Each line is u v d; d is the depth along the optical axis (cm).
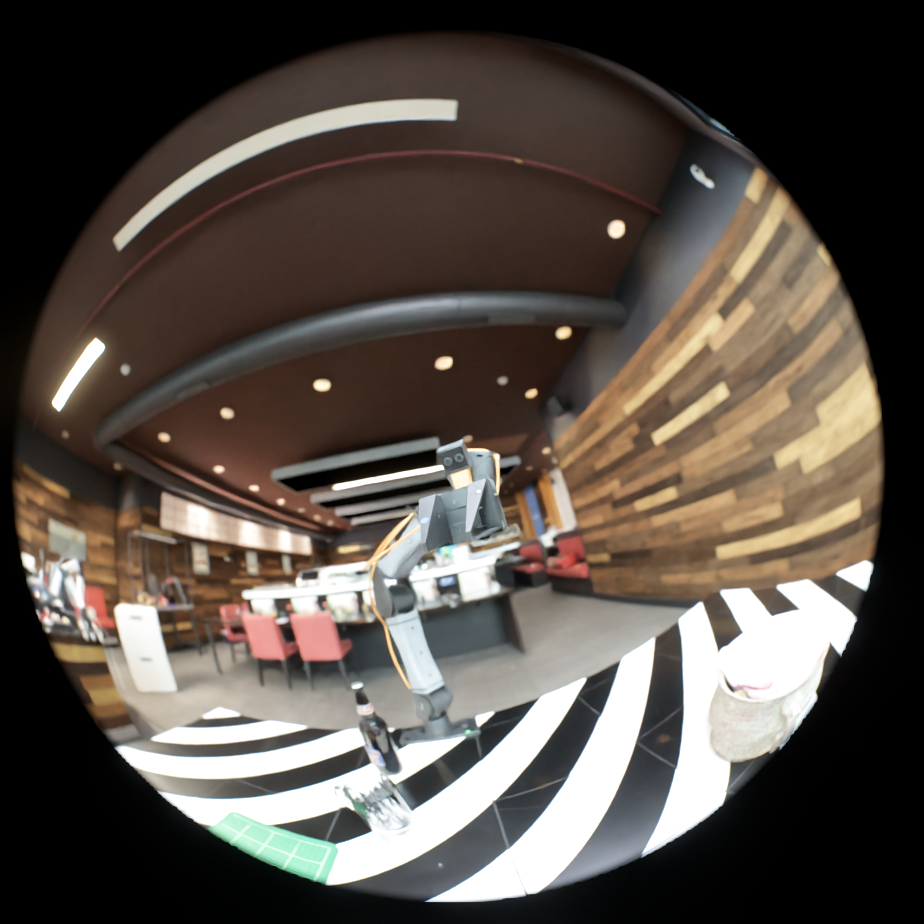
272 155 48.6
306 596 268.0
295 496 550.2
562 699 47.0
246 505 486.9
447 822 14.1
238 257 101.2
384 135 60.7
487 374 302.9
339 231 115.5
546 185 100.3
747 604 37.0
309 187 79.7
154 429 198.1
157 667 92.5
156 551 243.5
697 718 16.8
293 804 12.7
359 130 53.6
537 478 917.8
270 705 137.0
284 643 216.1
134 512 224.4
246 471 377.7
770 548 81.4
